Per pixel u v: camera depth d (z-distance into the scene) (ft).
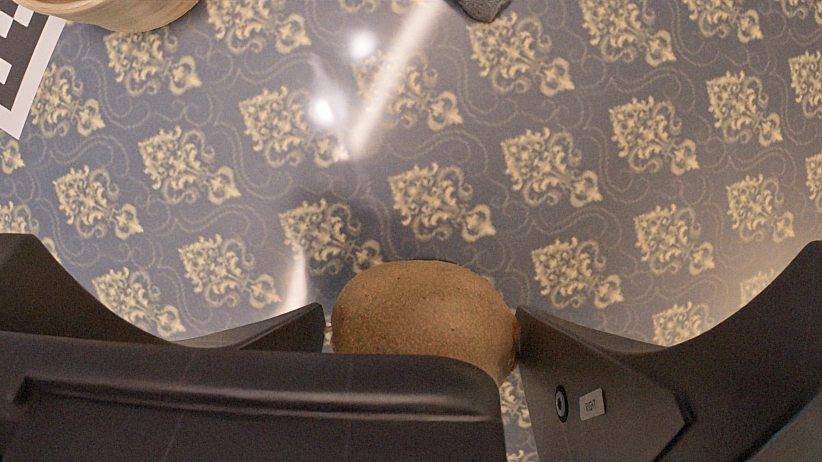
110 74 0.471
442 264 0.452
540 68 0.487
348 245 0.520
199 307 0.529
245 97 0.483
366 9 0.469
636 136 0.505
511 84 0.490
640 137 0.506
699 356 0.175
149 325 0.532
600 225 0.525
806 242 0.540
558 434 0.341
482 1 0.440
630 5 0.475
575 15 0.477
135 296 0.524
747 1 0.476
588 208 0.521
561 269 0.534
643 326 0.553
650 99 0.497
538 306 0.542
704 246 0.535
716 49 0.487
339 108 0.489
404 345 0.399
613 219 0.524
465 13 0.473
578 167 0.511
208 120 0.486
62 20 0.454
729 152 0.512
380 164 0.503
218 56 0.473
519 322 0.464
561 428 0.334
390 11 0.471
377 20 0.472
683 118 0.503
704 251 0.536
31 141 0.481
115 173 0.494
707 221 0.529
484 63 0.485
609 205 0.521
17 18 0.449
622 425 0.236
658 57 0.488
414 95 0.489
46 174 0.490
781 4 0.477
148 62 0.471
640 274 0.539
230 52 0.473
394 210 0.514
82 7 0.334
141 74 0.473
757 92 0.498
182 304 0.528
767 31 0.483
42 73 0.465
